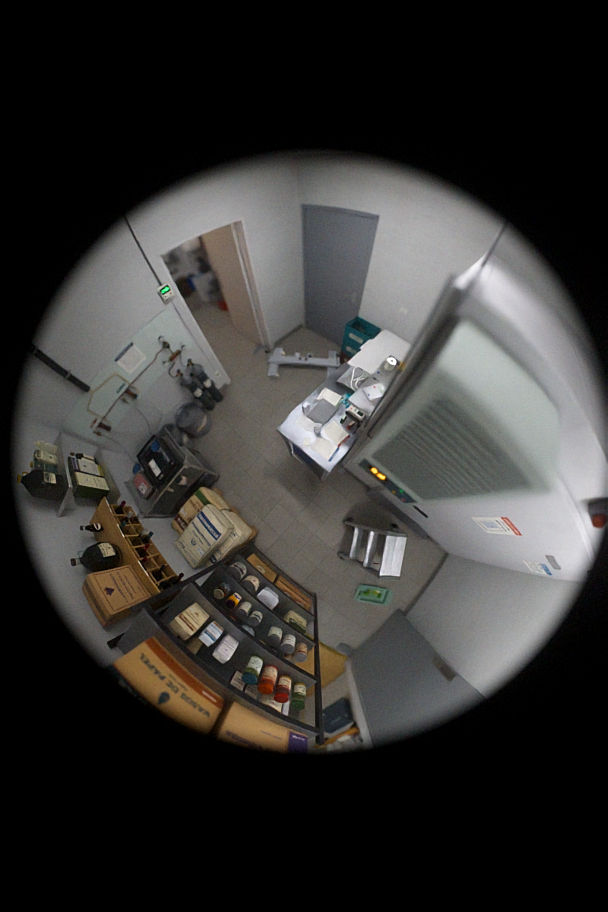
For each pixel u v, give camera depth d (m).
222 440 2.500
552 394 0.272
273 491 2.308
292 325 2.947
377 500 2.198
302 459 2.427
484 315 0.304
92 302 0.642
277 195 0.949
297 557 2.079
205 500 1.781
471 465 0.382
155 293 1.060
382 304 1.863
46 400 0.669
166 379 1.804
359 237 1.275
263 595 1.374
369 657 1.422
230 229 1.141
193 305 3.576
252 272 1.661
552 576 0.576
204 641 0.600
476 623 0.941
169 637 0.431
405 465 0.635
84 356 0.849
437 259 1.035
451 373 0.273
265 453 2.449
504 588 0.956
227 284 2.085
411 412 0.420
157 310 1.194
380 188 0.680
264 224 1.208
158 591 0.709
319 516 2.224
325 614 1.860
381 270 1.493
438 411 0.352
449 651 0.918
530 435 0.241
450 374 0.273
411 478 0.671
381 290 1.710
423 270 1.217
